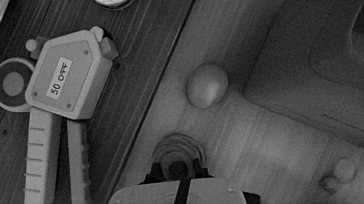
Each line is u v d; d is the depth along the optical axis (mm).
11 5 351
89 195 315
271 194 328
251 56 336
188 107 344
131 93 328
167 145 305
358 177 317
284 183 327
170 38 325
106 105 332
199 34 345
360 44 321
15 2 351
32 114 307
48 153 306
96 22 337
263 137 331
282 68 165
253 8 338
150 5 329
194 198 184
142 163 349
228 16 341
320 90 146
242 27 339
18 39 349
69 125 306
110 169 328
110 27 334
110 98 331
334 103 166
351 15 92
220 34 342
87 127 334
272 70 195
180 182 206
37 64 301
